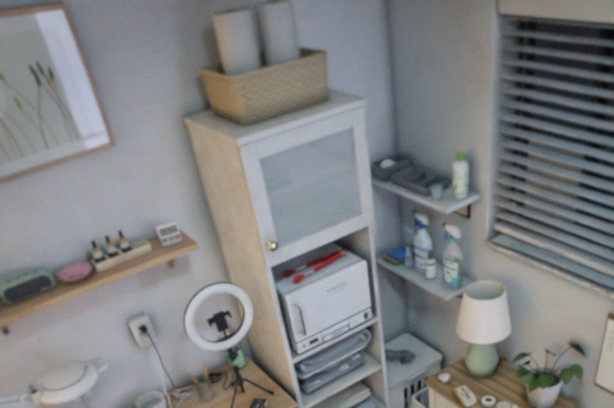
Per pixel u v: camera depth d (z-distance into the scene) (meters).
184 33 1.804
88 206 1.898
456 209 2.365
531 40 1.879
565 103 1.780
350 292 2.226
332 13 2.044
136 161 1.916
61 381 1.921
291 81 1.763
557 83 1.799
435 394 2.442
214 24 1.673
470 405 2.294
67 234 1.903
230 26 1.649
